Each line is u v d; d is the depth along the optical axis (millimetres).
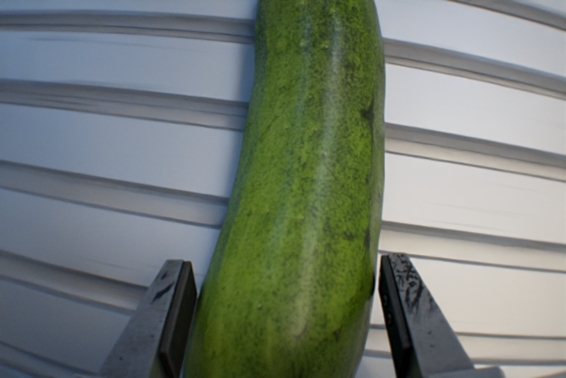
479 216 153
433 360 85
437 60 175
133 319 100
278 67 129
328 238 109
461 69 179
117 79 167
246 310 104
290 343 100
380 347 155
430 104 163
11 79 169
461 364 83
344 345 106
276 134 122
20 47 172
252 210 116
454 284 148
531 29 170
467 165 158
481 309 146
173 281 112
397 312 100
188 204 168
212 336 107
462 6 173
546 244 151
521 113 162
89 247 153
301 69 124
